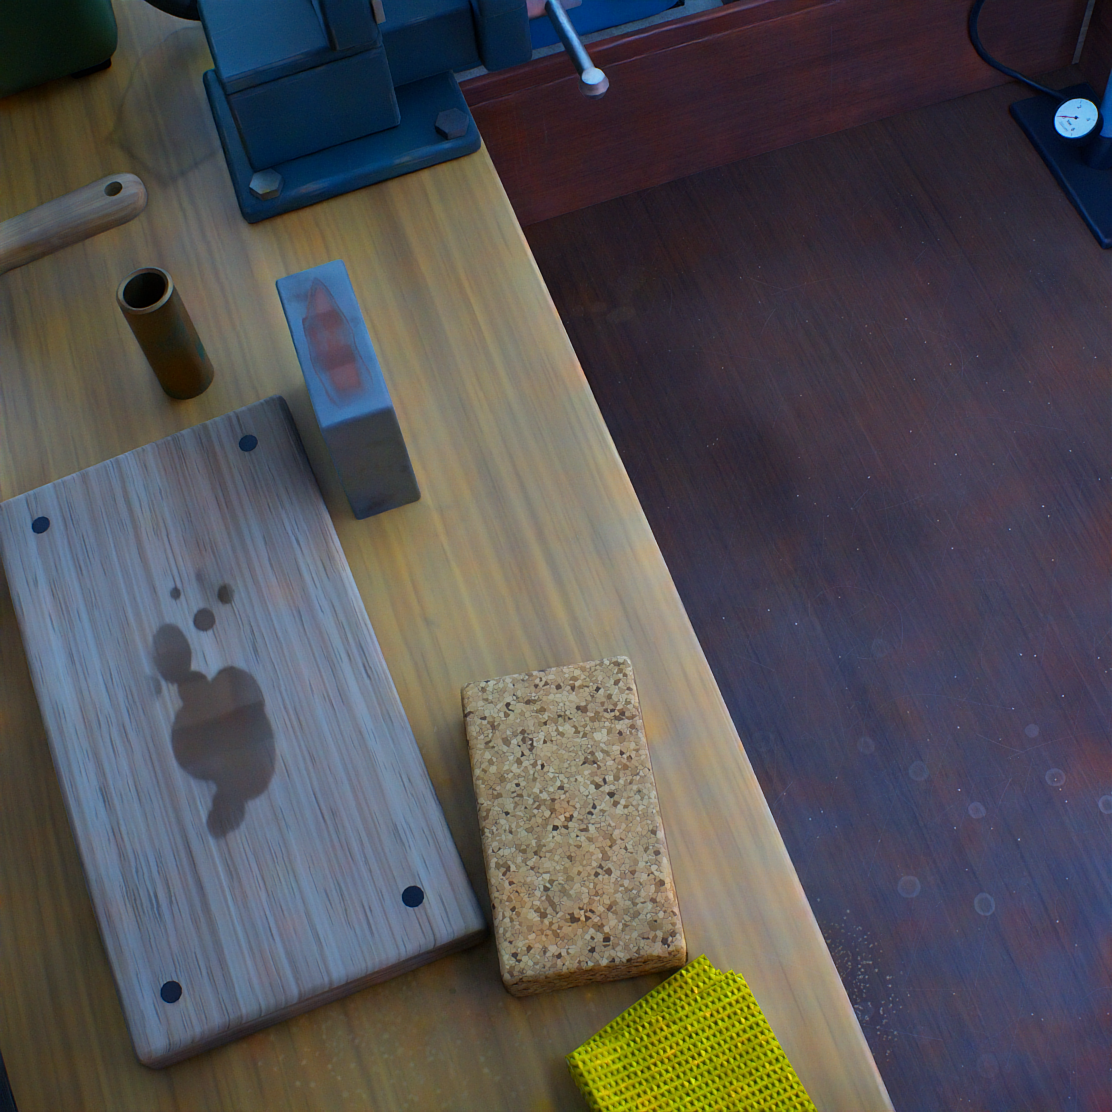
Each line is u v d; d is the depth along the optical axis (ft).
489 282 2.149
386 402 1.793
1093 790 4.694
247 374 2.107
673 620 1.893
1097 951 4.464
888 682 4.910
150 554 1.912
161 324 1.943
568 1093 1.643
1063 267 5.609
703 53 5.347
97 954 1.748
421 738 1.845
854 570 5.100
